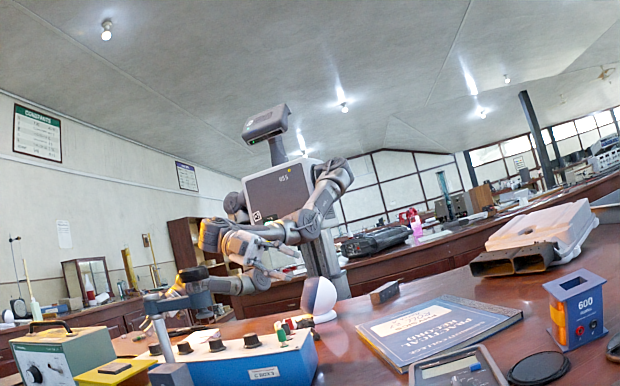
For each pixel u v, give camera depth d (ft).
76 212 11.179
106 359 1.684
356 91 18.042
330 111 20.236
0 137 7.877
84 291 9.080
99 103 11.702
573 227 2.050
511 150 48.804
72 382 1.336
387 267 6.602
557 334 1.030
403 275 6.494
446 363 1.092
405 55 14.870
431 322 1.837
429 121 25.958
